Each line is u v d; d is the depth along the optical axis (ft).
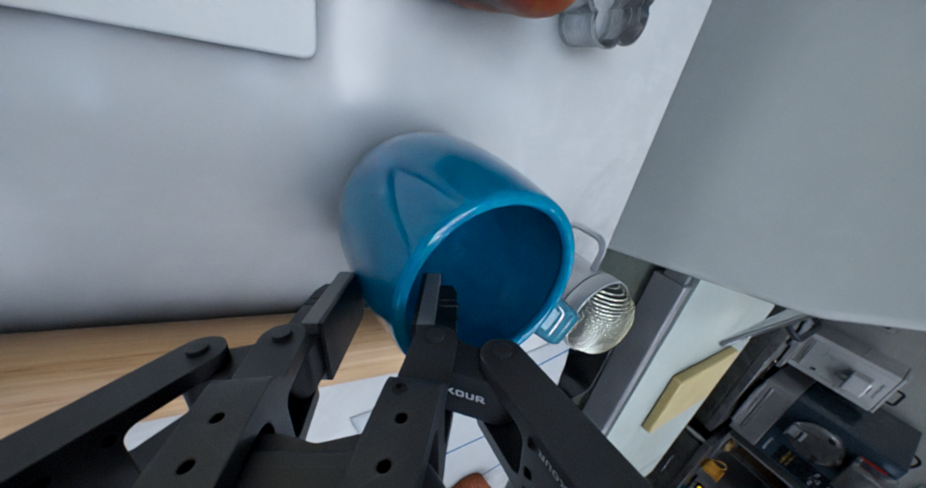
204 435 0.185
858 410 5.867
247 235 0.555
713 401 6.532
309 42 0.443
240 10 0.397
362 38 0.503
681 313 1.530
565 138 0.799
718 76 1.070
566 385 3.974
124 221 0.468
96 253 0.469
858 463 5.060
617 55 0.757
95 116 0.406
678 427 2.967
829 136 0.868
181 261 0.526
